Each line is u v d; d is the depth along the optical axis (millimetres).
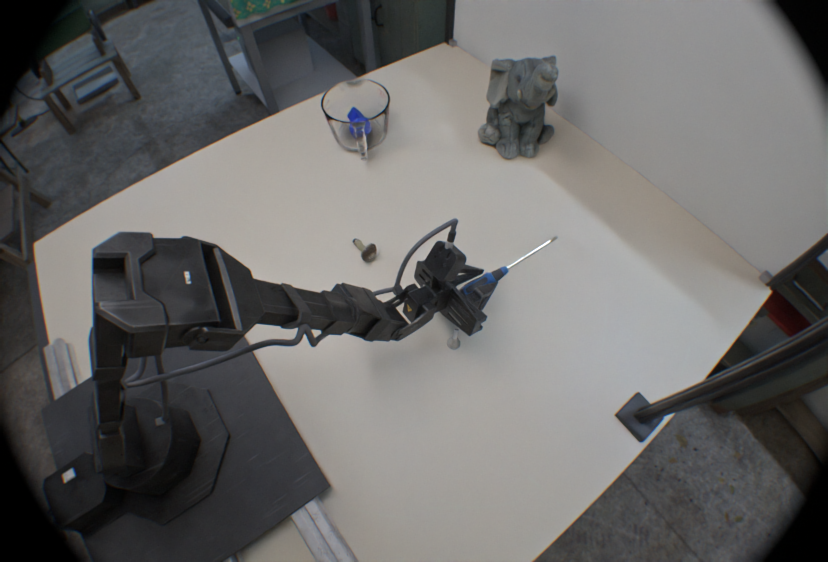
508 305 720
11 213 1579
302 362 666
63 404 574
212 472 526
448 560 519
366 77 1078
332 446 598
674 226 813
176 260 304
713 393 434
